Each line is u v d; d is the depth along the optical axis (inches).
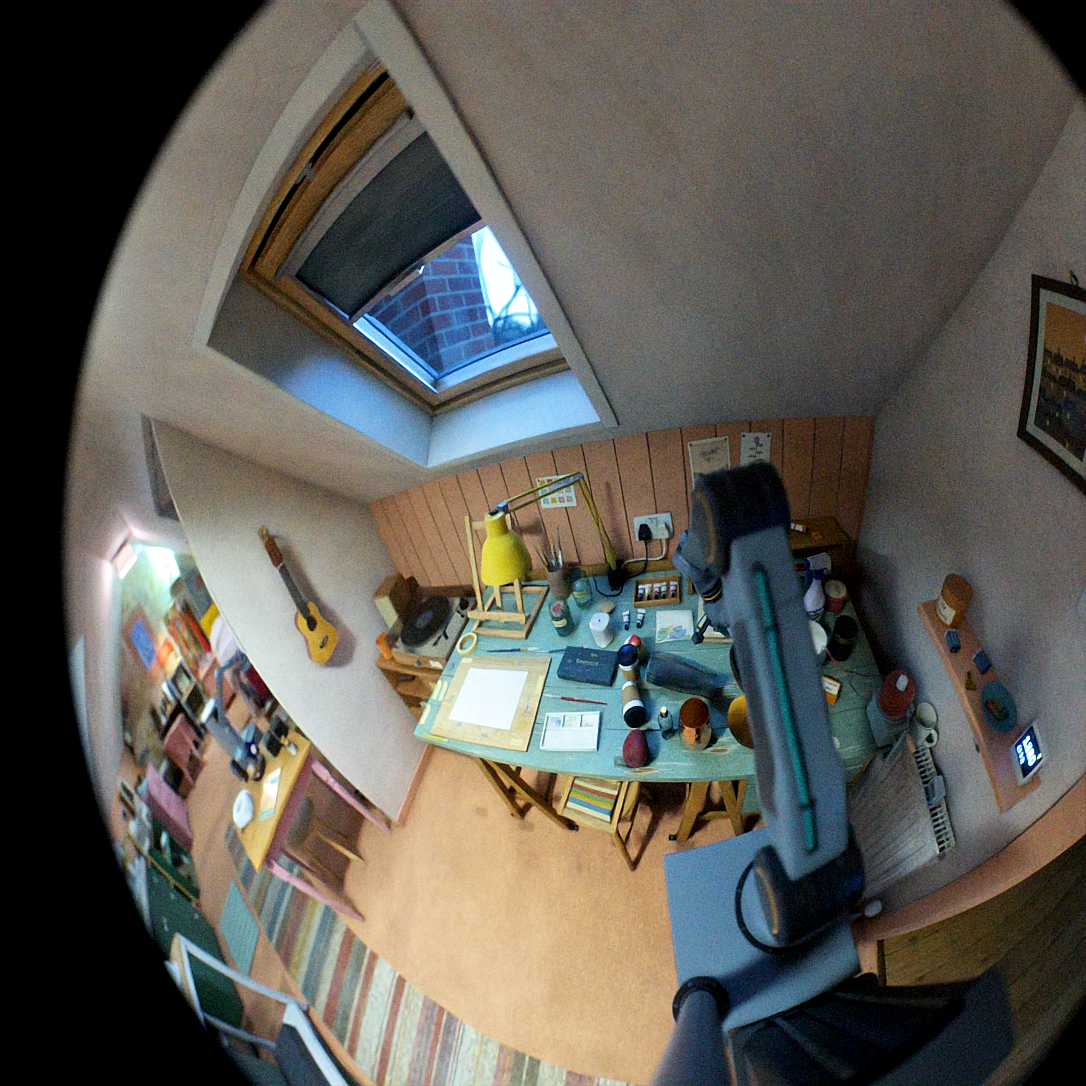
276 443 27.11
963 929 18.59
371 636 54.99
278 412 22.35
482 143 10.20
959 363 18.77
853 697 30.65
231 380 14.01
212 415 15.28
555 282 20.57
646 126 10.88
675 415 39.92
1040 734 8.99
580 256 18.76
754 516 13.19
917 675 29.70
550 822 54.50
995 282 11.32
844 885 9.23
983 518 18.57
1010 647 14.77
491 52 5.92
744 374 32.03
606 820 37.66
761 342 27.26
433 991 27.28
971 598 19.19
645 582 51.45
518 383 42.80
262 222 8.28
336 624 46.15
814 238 16.31
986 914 17.30
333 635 43.48
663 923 38.94
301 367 21.58
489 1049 21.32
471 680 42.40
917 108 5.52
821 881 9.55
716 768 29.51
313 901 31.77
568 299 22.28
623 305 23.42
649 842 49.80
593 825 36.95
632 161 12.79
